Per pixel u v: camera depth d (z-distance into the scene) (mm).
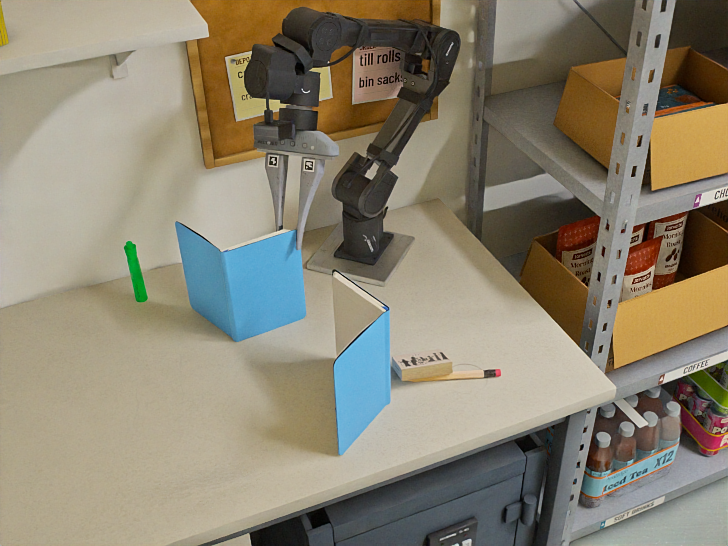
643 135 1200
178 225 1340
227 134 1453
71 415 1252
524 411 1237
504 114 1546
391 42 1340
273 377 1308
